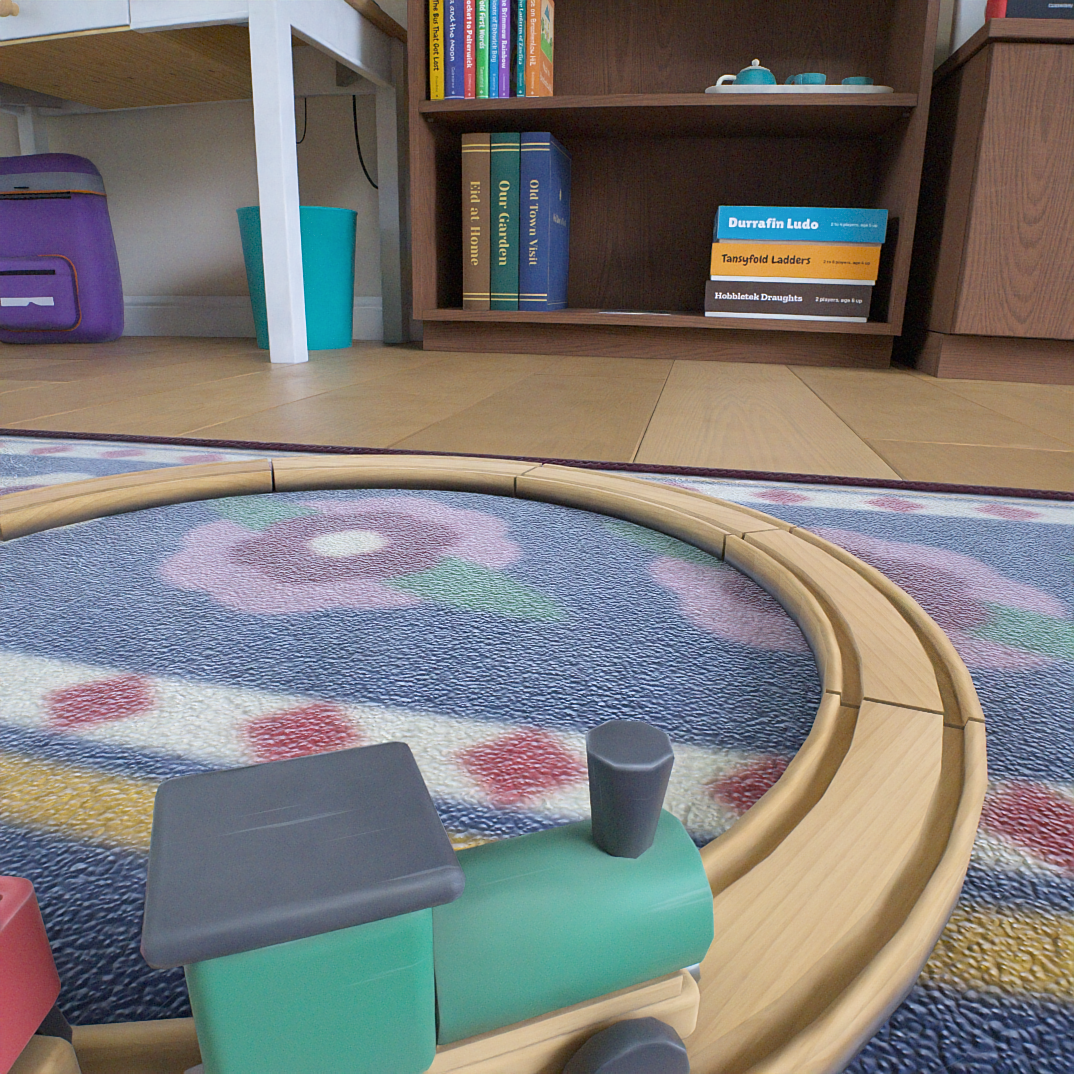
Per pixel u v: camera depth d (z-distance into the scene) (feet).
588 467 1.761
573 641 0.871
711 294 4.303
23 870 0.508
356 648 0.847
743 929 0.426
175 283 5.990
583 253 5.238
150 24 3.669
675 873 0.322
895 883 0.473
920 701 0.669
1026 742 0.678
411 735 0.685
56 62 4.214
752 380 3.614
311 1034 0.254
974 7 4.055
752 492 1.516
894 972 0.396
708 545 1.157
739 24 4.638
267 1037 0.248
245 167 5.607
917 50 3.805
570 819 0.579
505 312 4.508
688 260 5.116
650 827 0.322
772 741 0.683
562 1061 0.319
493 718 0.715
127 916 0.475
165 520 1.277
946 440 2.259
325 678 0.780
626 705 0.740
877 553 1.177
